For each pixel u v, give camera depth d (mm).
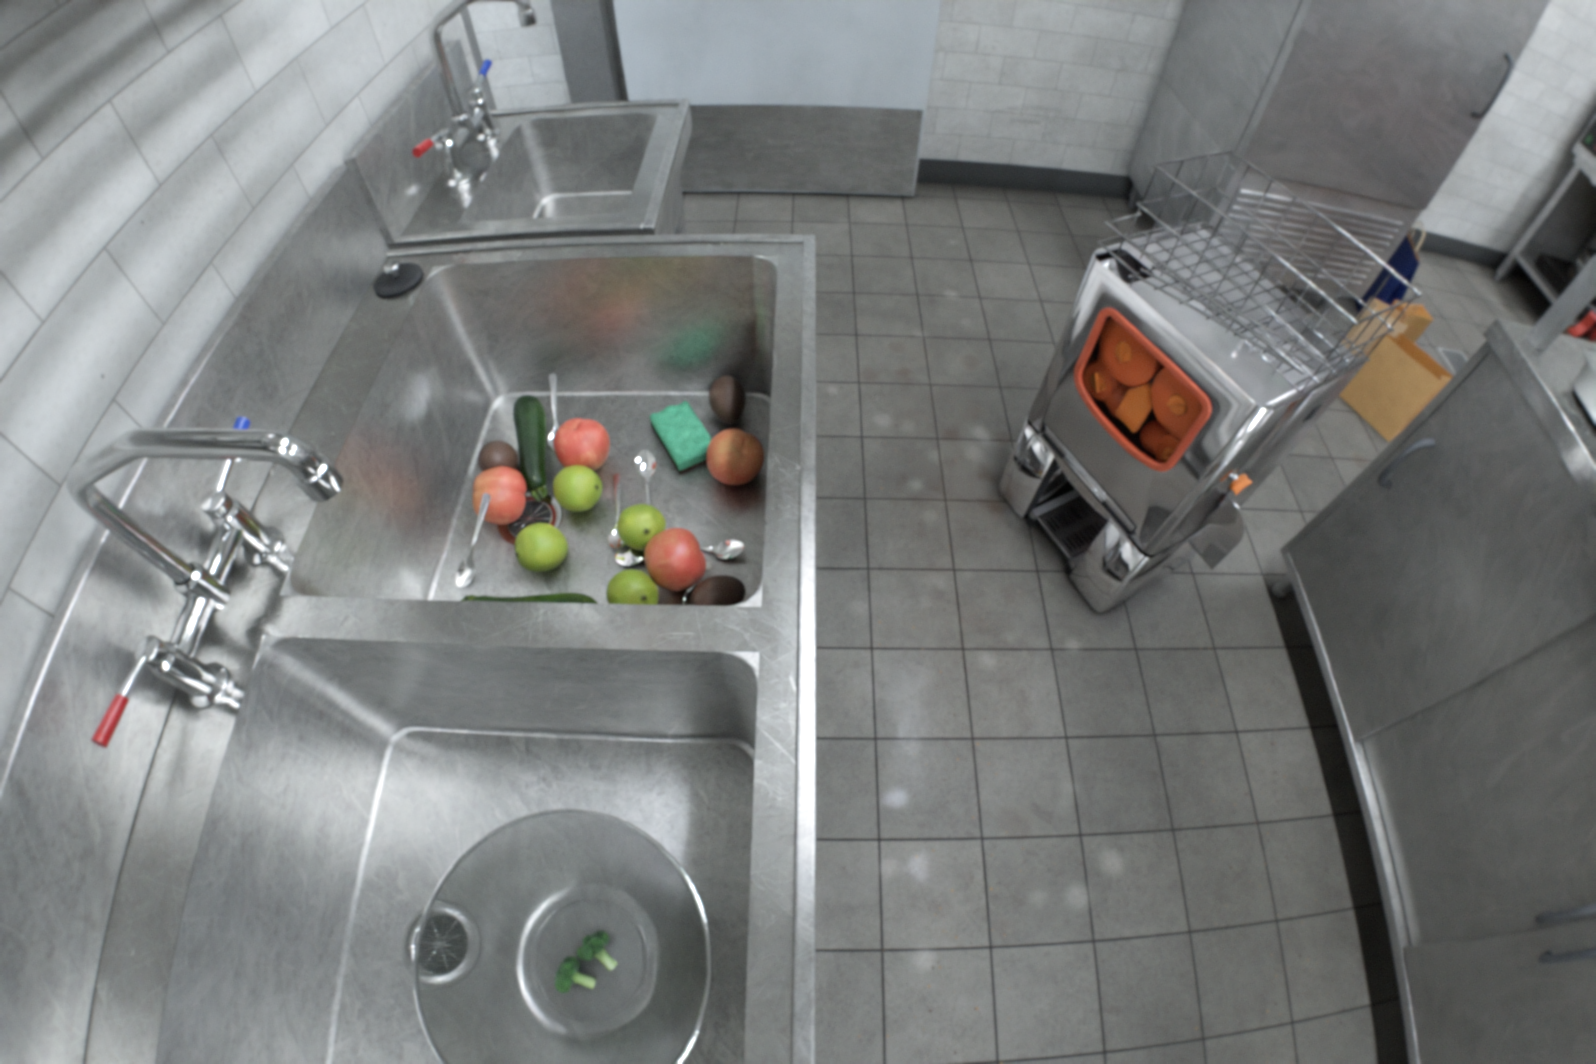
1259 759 1329
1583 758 706
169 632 558
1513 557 846
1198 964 1126
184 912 464
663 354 1043
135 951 439
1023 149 2289
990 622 1496
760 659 595
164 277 541
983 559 1580
